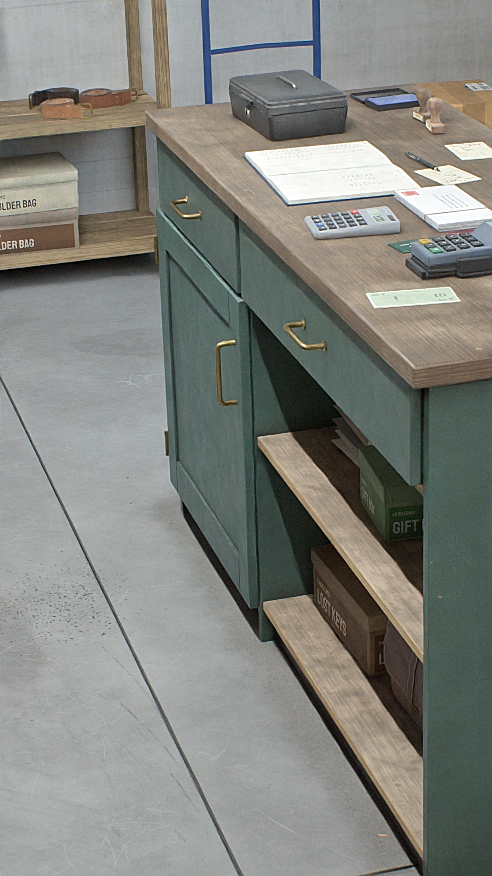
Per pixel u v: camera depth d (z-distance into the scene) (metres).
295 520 3.796
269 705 3.656
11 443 4.848
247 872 3.178
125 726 3.605
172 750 3.524
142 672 3.801
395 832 3.266
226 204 3.554
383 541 3.279
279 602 3.839
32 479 4.643
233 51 5.999
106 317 5.684
